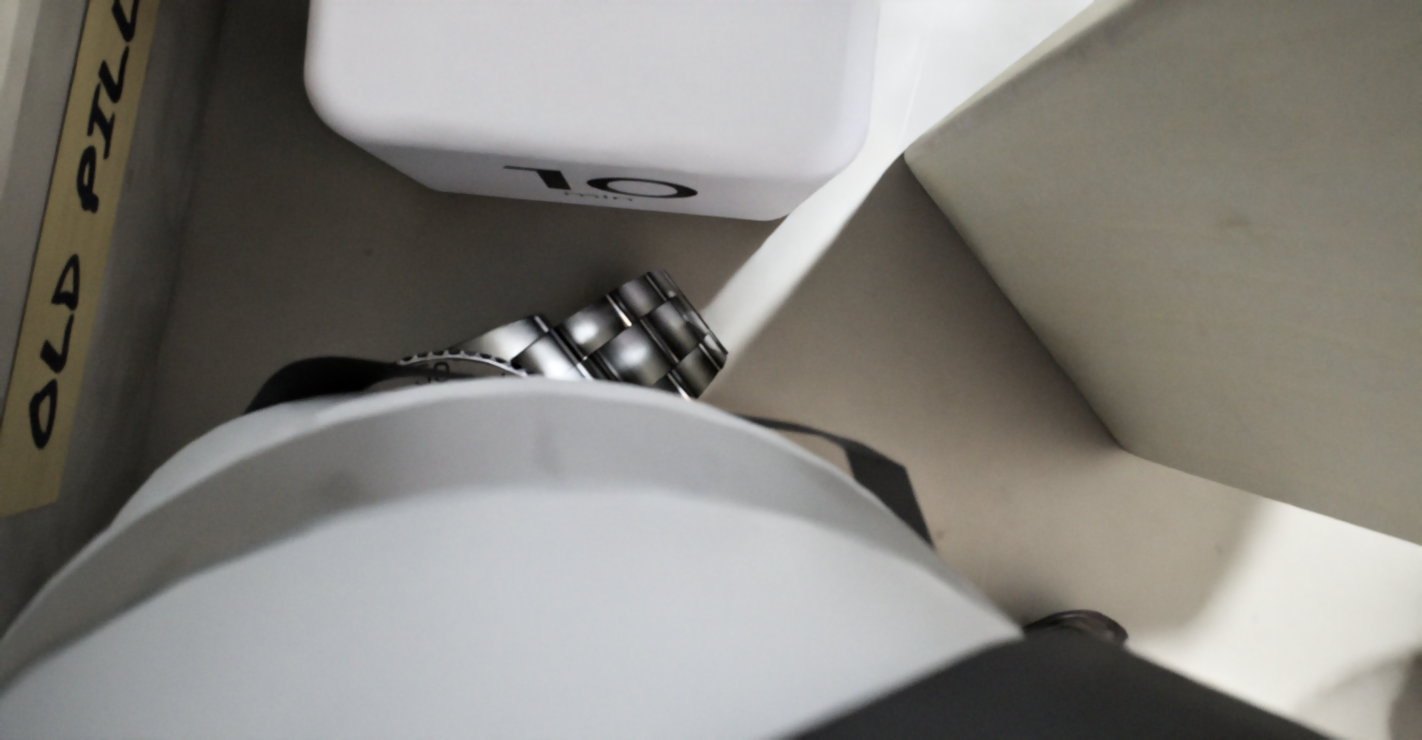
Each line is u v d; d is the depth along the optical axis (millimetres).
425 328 219
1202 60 107
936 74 223
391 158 169
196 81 202
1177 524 227
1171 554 227
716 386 222
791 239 222
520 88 153
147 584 61
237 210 217
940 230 223
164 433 217
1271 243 119
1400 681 229
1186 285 145
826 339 223
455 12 152
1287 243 116
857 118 155
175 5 185
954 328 224
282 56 217
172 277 210
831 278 222
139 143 182
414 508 61
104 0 158
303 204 217
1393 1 80
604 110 153
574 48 153
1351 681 229
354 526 59
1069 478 225
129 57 170
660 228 221
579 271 220
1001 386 224
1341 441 136
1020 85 147
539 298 220
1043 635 53
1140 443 211
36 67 143
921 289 223
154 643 53
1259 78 101
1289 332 129
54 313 161
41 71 144
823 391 223
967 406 224
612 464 67
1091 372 208
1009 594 225
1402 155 91
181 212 208
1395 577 229
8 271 146
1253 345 139
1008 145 166
